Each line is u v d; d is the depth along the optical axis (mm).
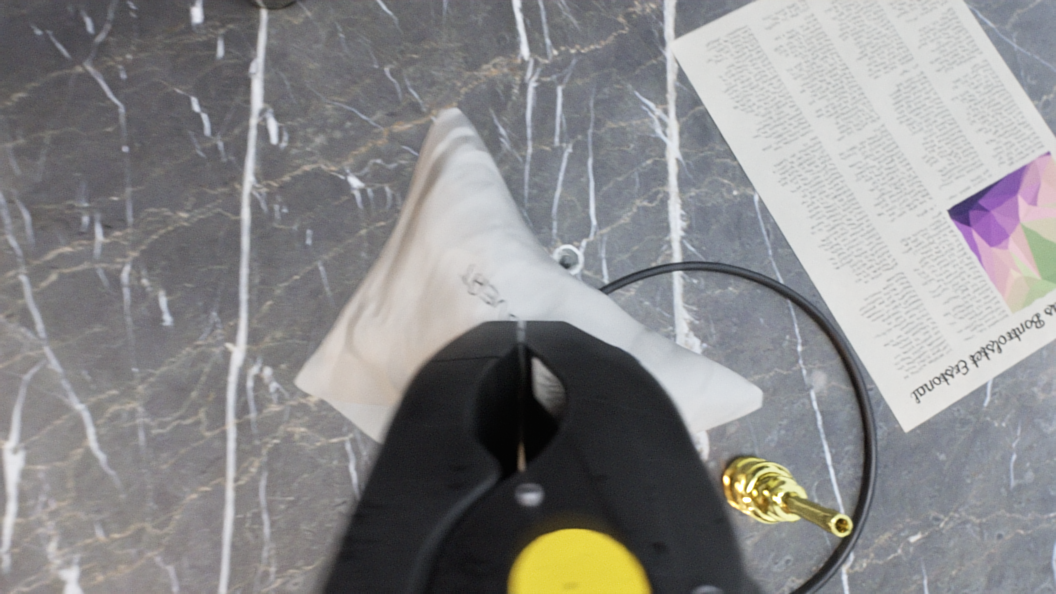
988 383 285
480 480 77
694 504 72
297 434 260
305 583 252
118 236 268
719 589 60
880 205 294
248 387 262
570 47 296
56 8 281
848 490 273
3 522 247
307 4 290
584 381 103
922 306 288
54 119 274
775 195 291
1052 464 281
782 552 267
